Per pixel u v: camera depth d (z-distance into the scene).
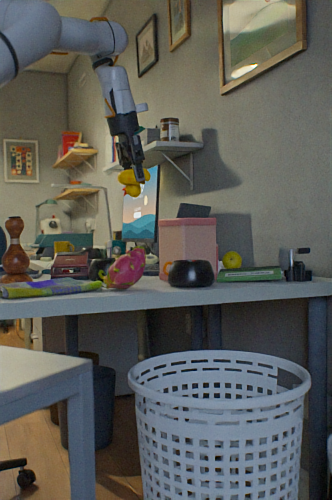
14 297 1.066
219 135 2.022
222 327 2.056
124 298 1.097
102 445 2.037
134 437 2.148
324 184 1.437
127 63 3.123
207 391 1.310
